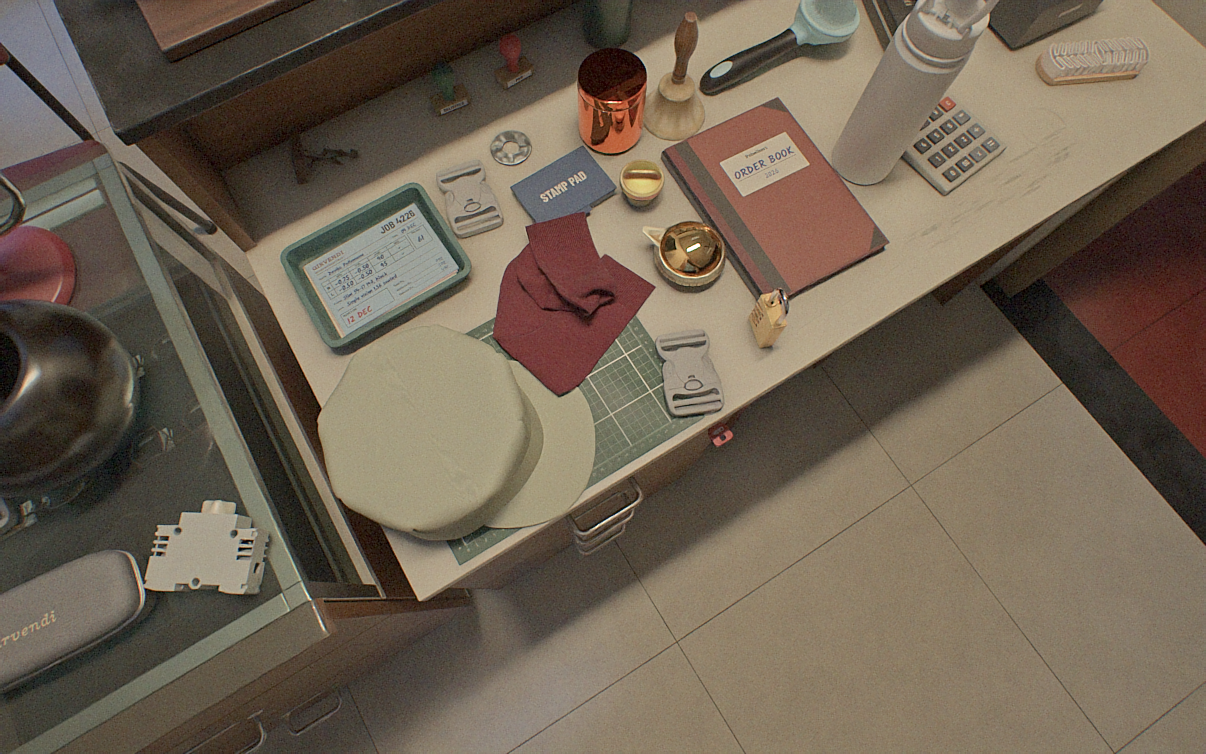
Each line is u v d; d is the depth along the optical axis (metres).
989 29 0.926
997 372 1.566
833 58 0.911
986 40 0.920
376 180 0.854
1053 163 0.858
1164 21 0.929
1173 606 1.405
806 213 0.817
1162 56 0.910
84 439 0.527
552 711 1.348
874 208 0.838
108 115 0.598
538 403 0.748
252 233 0.831
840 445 1.514
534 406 0.746
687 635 1.391
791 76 0.902
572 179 0.836
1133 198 1.240
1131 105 0.886
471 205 0.827
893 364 1.573
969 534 1.452
